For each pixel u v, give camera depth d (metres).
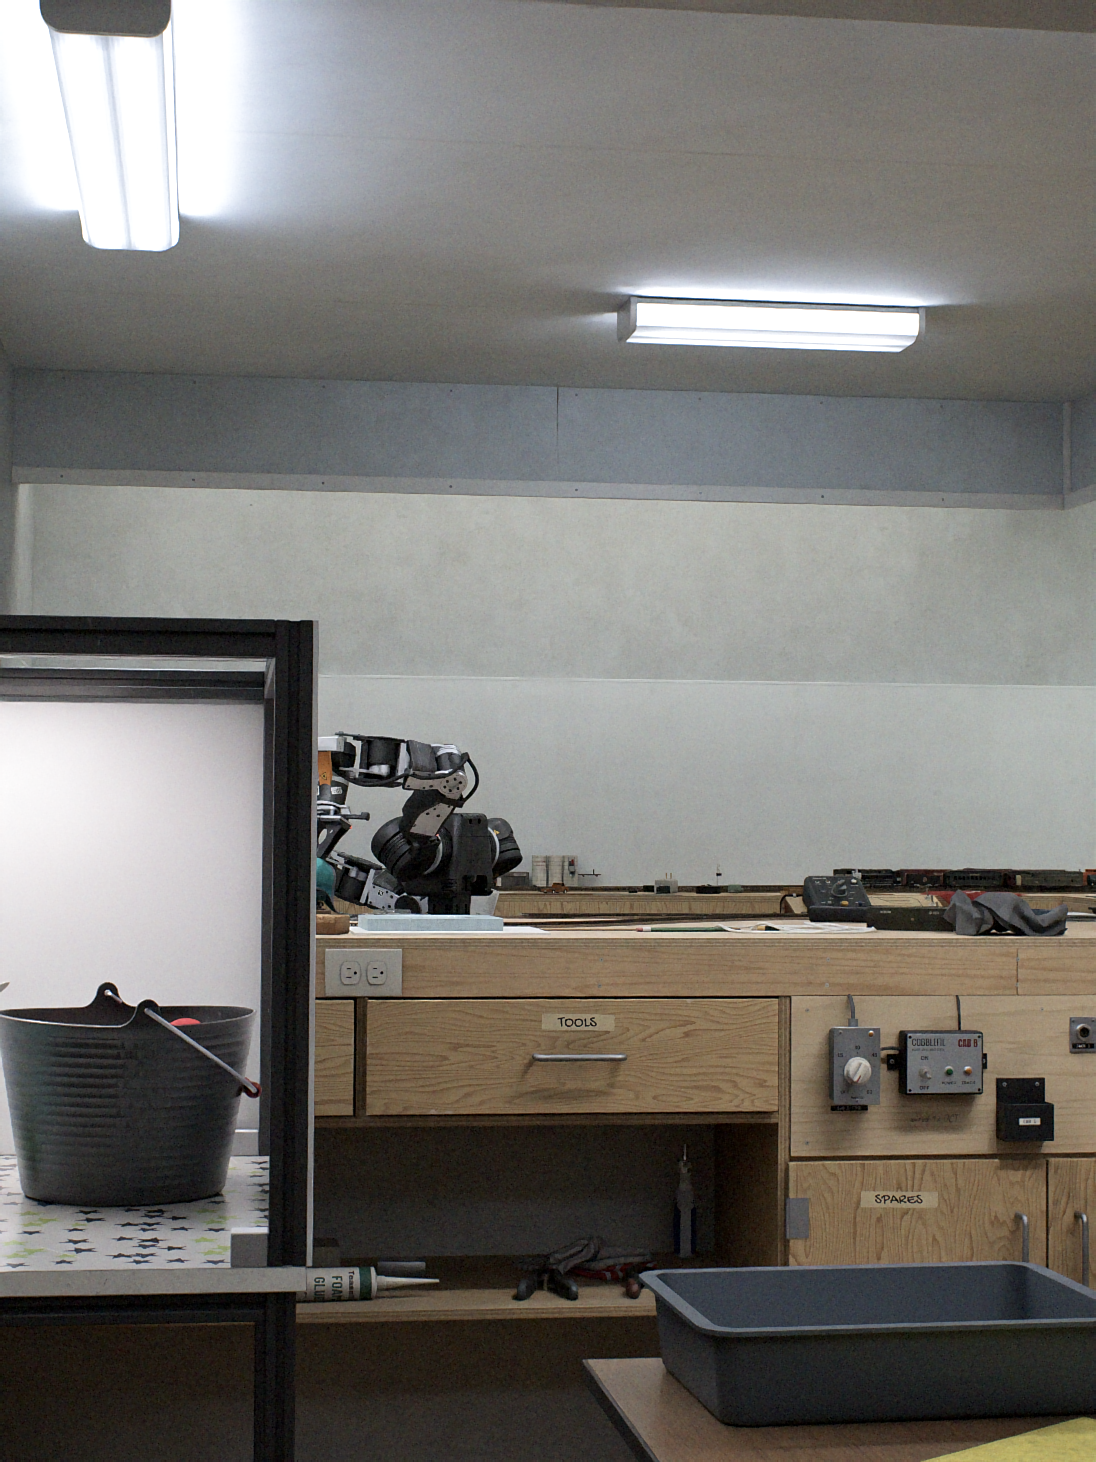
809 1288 2.203
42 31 3.369
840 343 5.142
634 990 3.694
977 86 3.588
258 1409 3.443
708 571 6.935
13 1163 3.369
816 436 6.134
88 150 3.710
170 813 3.499
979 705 7.012
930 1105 3.753
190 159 4.010
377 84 3.597
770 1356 1.946
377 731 6.763
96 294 5.036
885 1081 3.744
